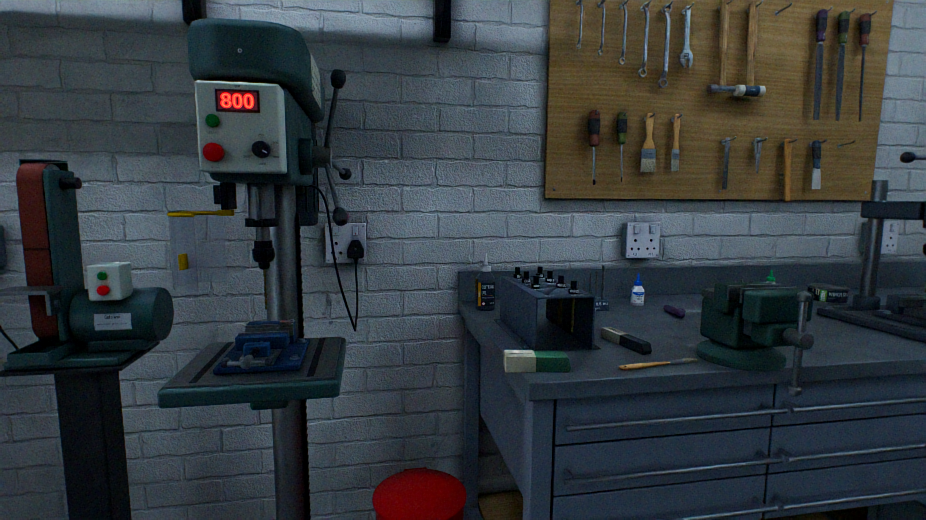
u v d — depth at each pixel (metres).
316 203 1.397
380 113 1.531
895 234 1.882
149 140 1.427
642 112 1.664
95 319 1.179
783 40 1.722
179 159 1.447
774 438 1.080
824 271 1.876
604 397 0.992
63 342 1.248
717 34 1.676
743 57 1.704
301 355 1.033
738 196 1.770
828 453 1.062
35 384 1.457
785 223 1.841
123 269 1.182
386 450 1.678
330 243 1.512
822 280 1.880
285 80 0.919
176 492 1.570
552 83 1.596
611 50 1.617
